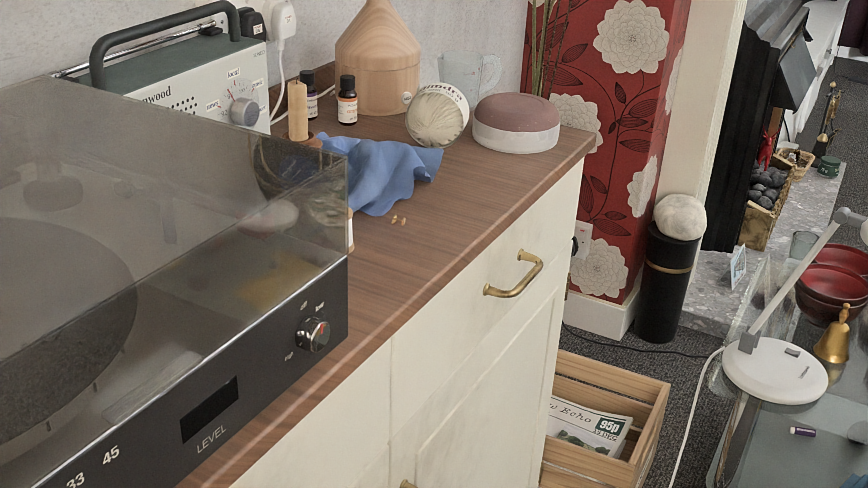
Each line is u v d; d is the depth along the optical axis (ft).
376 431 2.693
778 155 9.092
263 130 3.248
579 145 3.691
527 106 3.637
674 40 6.010
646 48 5.926
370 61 3.744
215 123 2.982
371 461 2.745
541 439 4.664
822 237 4.047
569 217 3.958
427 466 3.191
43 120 2.822
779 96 7.480
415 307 2.593
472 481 3.748
